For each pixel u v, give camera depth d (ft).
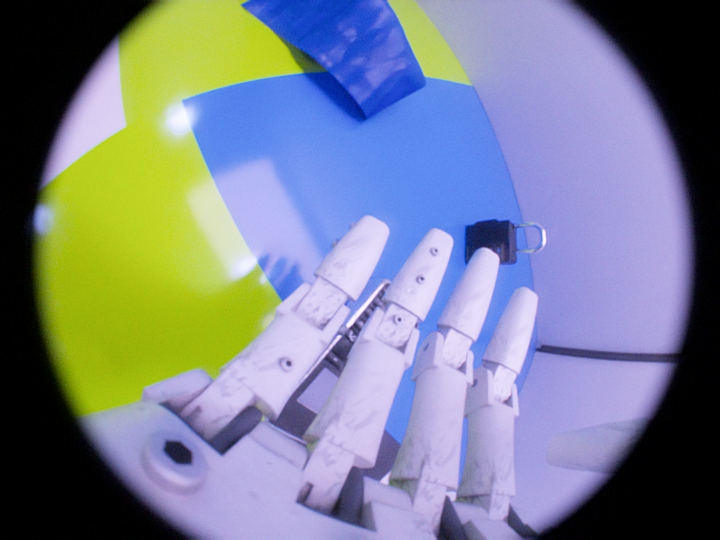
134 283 0.268
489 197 1.068
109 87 0.178
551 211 1.247
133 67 0.204
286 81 0.446
